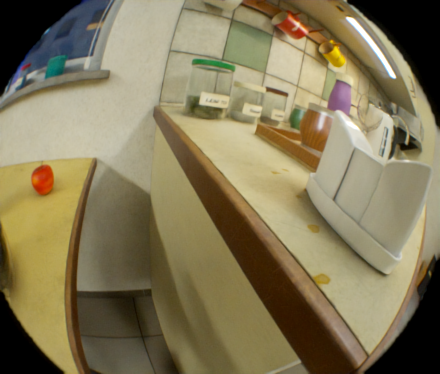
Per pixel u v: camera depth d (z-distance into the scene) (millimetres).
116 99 448
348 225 116
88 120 443
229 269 169
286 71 564
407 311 686
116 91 436
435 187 1018
